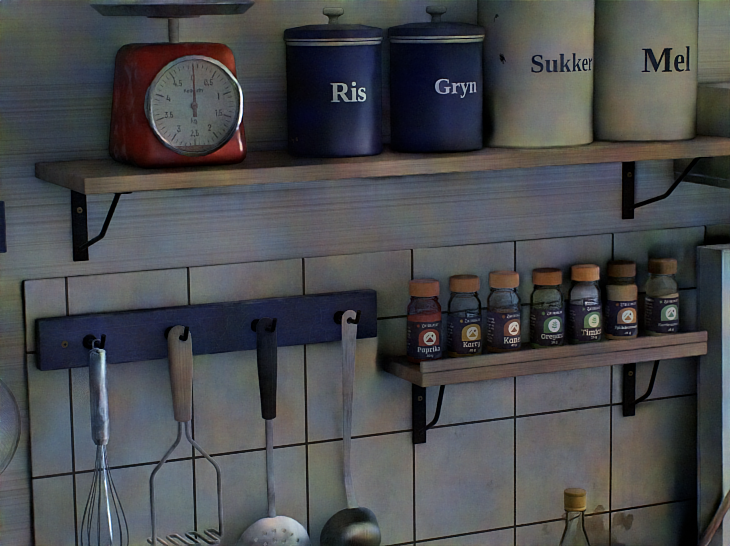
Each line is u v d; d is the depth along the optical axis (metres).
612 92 2.221
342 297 2.224
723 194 2.479
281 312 2.191
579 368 2.276
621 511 2.470
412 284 2.218
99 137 2.092
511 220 2.342
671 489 2.501
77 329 2.085
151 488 2.109
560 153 2.125
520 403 2.377
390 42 2.137
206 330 2.153
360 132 2.071
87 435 2.128
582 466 2.432
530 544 2.414
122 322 2.107
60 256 2.092
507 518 2.393
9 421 1.996
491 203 2.326
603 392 2.430
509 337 2.276
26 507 2.116
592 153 2.144
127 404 2.144
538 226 2.360
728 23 2.443
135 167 1.988
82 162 2.055
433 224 2.294
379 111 2.095
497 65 2.164
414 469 2.322
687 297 2.467
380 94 2.097
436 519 2.347
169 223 2.143
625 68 2.208
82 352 2.091
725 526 2.466
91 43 2.073
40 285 2.078
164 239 2.143
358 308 2.235
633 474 2.470
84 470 2.132
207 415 2.189
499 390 2.360
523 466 2.392
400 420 2.304
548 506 2.418
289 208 2.206
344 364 2.210
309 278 2.222
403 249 2.278
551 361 2.257
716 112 2.338
